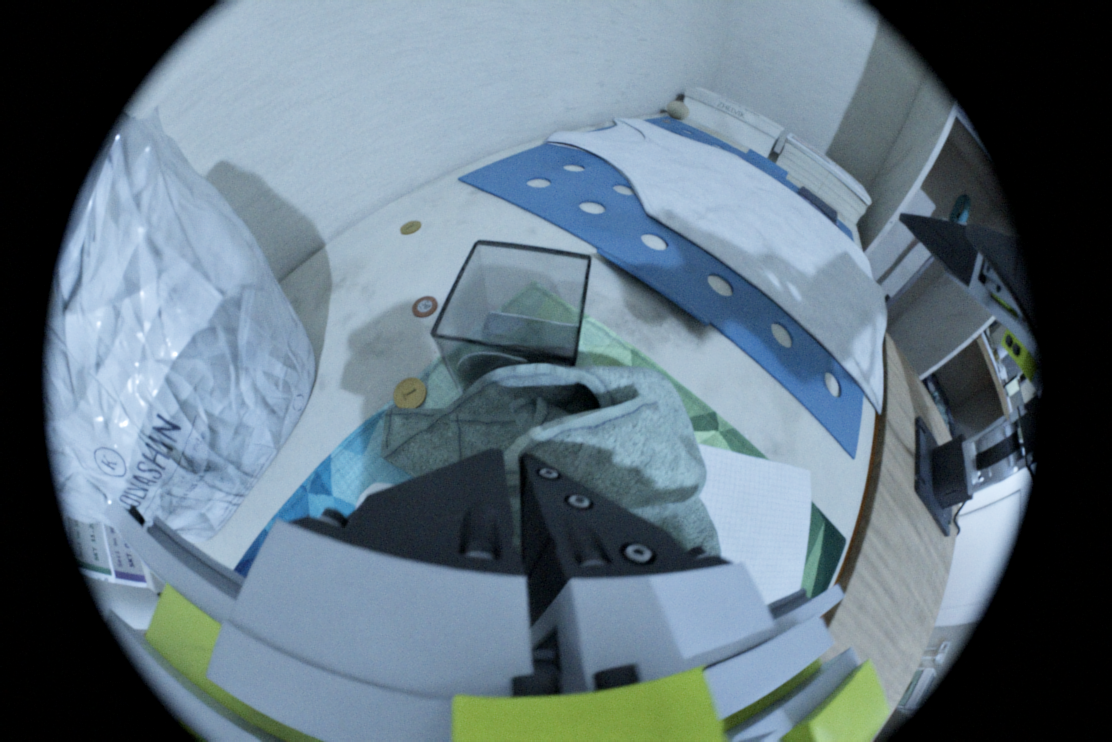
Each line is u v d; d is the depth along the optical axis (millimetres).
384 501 54
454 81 269
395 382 224
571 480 91
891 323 737
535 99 381
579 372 140
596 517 70
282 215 236
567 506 73
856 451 202
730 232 324
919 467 179
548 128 456
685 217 327
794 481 193
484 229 308
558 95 402
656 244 310
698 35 430
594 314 259
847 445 205
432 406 215
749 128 541
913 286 558
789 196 433
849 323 274
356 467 191
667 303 270
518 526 155
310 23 83
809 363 245
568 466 118
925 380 555
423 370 228
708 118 604
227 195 160
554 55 319
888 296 638
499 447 189
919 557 130
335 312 254
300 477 185
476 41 231
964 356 399
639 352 240
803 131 595
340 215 303
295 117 165
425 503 59
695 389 231
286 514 169
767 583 158
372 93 211
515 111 378
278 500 174
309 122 183
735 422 219
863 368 243
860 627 115
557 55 322
